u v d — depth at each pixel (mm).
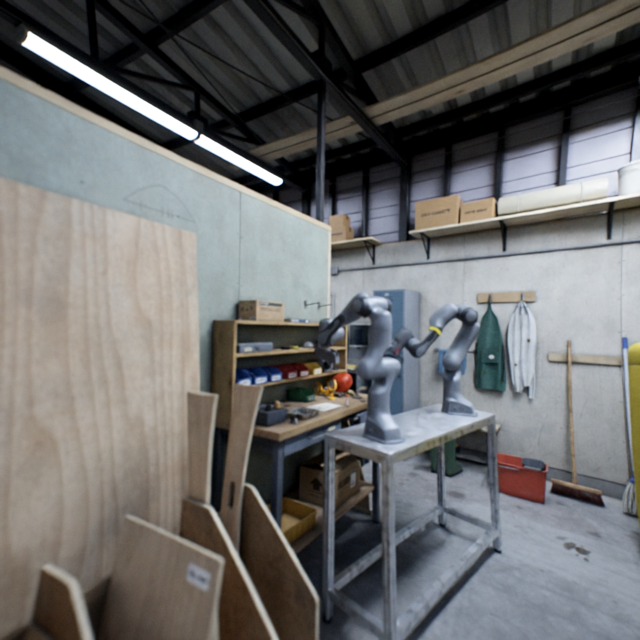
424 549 2442
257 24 3305
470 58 3539
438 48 3371
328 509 1866
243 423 1717
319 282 2939
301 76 3757
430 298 4294
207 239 2038
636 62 3482
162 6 3320
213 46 3563
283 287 2569
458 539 2575
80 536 1404
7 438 1257
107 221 1538
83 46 3818
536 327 3728
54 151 1491
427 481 3458
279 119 4474
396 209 4673
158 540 1270
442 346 4203
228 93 4169
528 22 3157
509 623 1942
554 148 3827
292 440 1898
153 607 1225
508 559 2415
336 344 2996
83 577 1412
